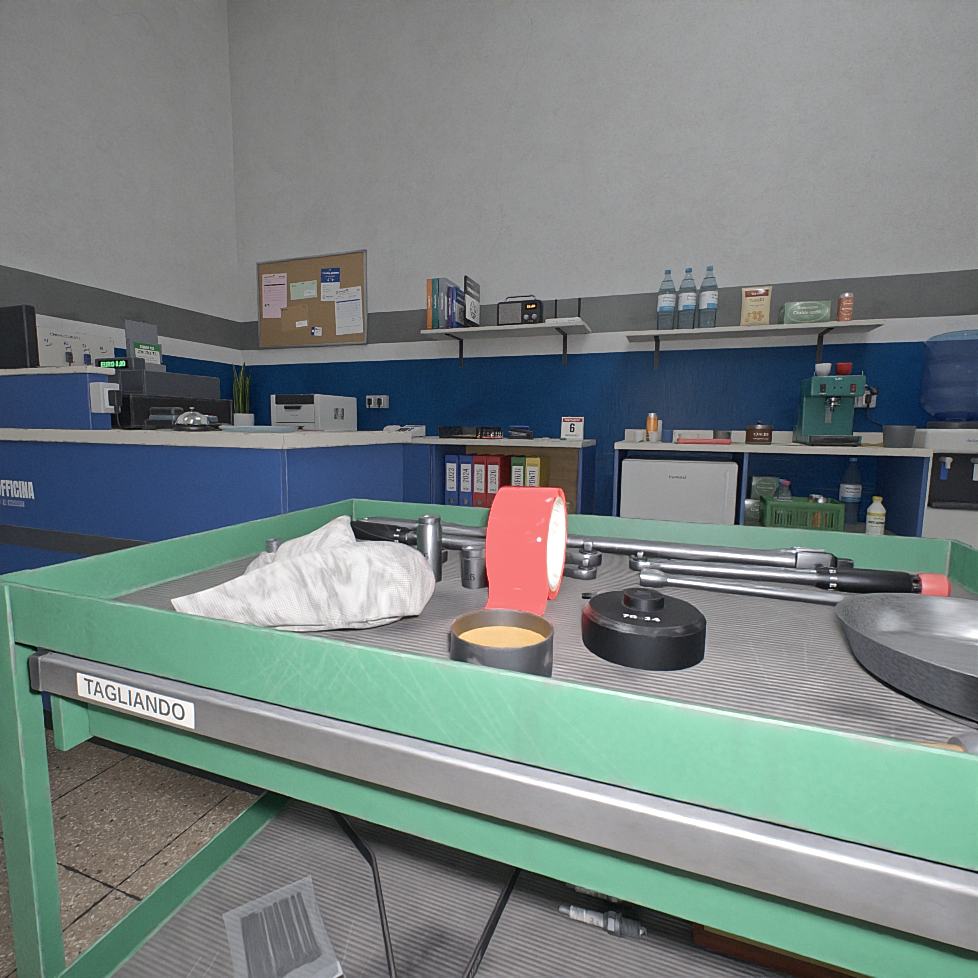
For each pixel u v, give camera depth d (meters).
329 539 0.403
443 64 3.084
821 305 2.428
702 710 0.213
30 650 0.403
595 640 0.350
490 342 3.159
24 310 1.713
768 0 2.511
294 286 3.582
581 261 2.930
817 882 0.203
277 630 0.288
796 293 2.594
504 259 3.078
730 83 2.599
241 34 3.537
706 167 2.672
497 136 3.019
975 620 0.347
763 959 0.481
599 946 0.499
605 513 3.027
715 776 0.214
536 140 2.946
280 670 0.288
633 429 2.893
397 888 0.559
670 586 0.504
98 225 2.844
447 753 0.260
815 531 0.586
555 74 2.876
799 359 2.618
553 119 2.904
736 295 2.685
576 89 2.847
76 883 1.100
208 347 3.544
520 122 2.966
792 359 2.628
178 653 0.314
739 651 0.359
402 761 0.264
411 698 0.260
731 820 0.217
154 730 0.377
